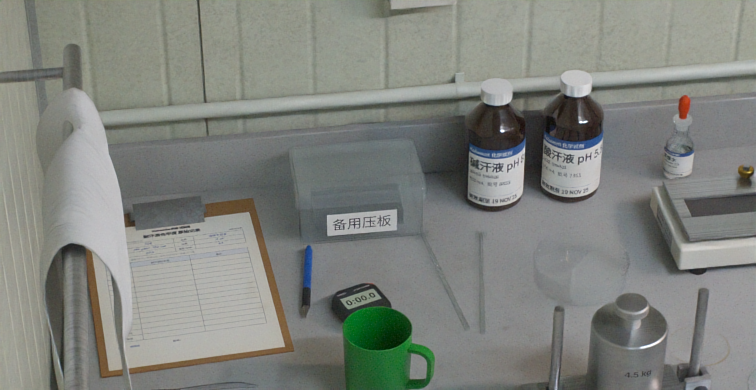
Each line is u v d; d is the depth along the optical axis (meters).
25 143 2.113
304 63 2.411
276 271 2.323
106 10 2.327
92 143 1.388
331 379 2.155
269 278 2.307
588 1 2.414
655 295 2.278
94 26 2.338
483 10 2.401
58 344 1.406
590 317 2.244
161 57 2.378
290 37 2.386
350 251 2.356
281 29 2.377
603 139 2.503
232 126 2.454
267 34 2.378
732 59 2.499
